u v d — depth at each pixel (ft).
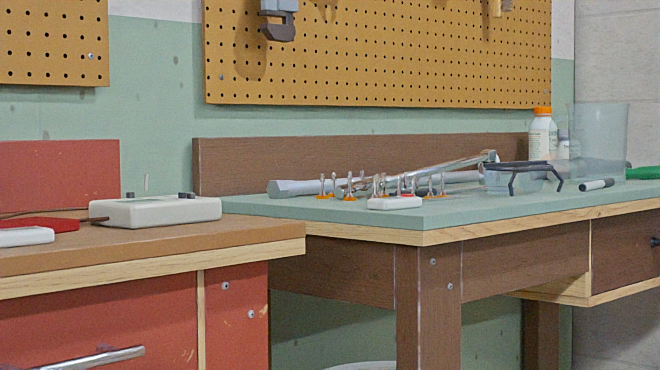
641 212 5.065
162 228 3.092
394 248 3.691
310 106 5.042
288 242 3.229
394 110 5.573
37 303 2.637
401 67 5.494
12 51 3.684
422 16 5.626
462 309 6.172
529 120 6.712
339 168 5.091
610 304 7.036
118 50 4.131
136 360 2.894
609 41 6.937
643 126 6.785
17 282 2.484
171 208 3.153
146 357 2.922
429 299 3.664
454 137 5.875
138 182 4.234
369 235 3.652
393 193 4.114
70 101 3.963
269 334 4.641
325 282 3.967
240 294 3.199
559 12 6.974
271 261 4.200
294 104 4.852
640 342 6.883
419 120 5.757
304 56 4.893
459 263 3.807
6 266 2.456
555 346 6.765
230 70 4.521
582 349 7.219
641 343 6.878
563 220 4.237
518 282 4.149
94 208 3.195
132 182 4.210
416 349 3.636
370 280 3.787
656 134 6.719
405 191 4.171
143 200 3.197
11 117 3.768
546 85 6.731
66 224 2.996
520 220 3.964
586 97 7.090
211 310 3.106
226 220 3.342
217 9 4.447
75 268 2.614
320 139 4.972
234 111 4.643
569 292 4.697
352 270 3.854
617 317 7.001
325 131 5.136
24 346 2.613
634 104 6.825
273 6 4.476
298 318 5.031
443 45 5.793
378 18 5.324
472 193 4.577
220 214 3.315
